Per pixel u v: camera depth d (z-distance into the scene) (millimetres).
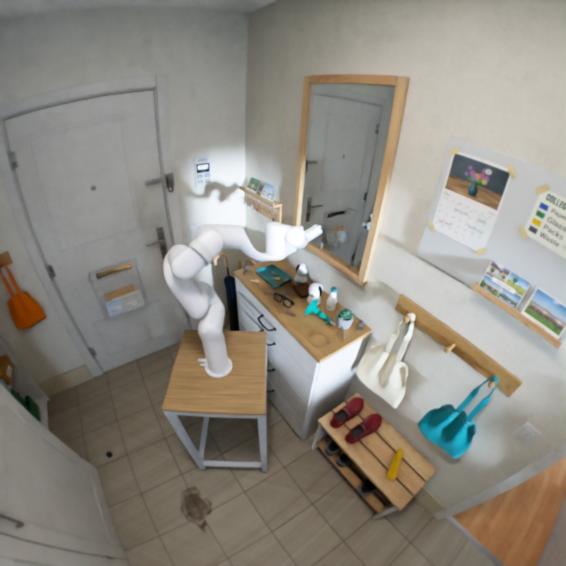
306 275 1697
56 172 1133
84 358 1829
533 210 597
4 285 1196
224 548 1171
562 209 524
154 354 2263
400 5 610
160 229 1742
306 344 1240
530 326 663
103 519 1066
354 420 1459
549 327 627
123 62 1020
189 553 1115
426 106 748
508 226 678
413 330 1147
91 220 1415
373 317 1333
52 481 829
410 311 1109
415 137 833
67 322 1606
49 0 512
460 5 472
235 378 1170
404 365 1186
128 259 1711
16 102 774
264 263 1768
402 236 1042
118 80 1059
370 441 1356
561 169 494
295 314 1397
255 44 1275
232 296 2227
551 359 663
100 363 1964
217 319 1025
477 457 1000
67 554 593
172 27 1036
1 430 642
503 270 731
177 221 1782
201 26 1115
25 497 586
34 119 897
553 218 554
